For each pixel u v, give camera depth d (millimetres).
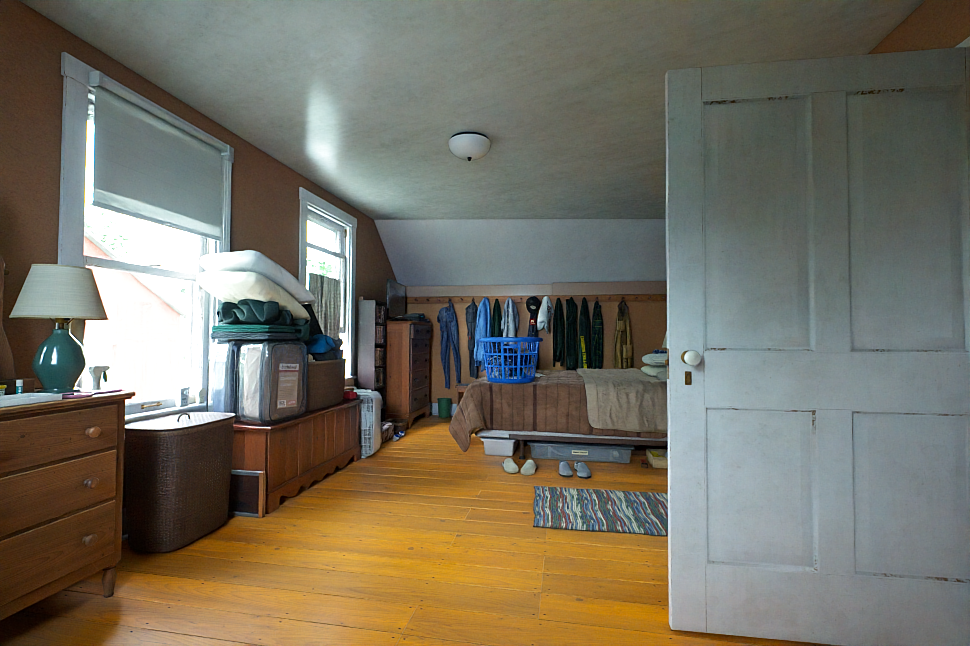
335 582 1880
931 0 1791
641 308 5524
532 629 1584
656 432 3486
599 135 3056
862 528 1501
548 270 5615
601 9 1883
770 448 1545
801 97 1566
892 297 1504
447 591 1818
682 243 1602
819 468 1518
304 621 1627
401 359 5067
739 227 1580
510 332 5620
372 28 2006
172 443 2111
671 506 1582
